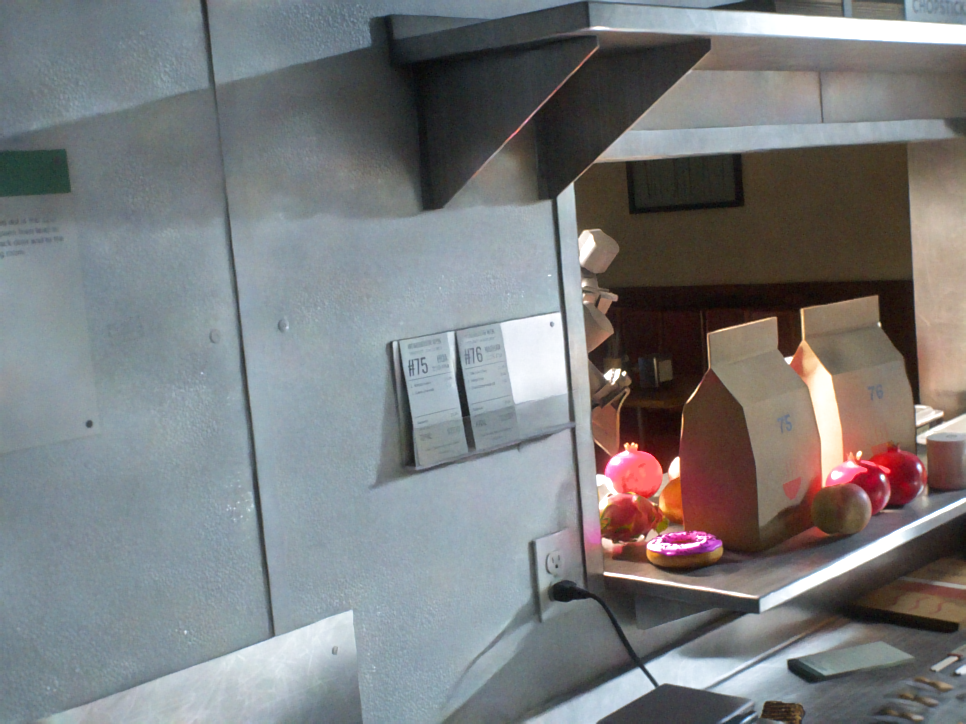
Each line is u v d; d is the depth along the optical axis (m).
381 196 1.625
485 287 1.754
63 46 1.330
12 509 1.303
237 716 1.489
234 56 1.472
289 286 1.531
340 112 1.578
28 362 1.309
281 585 1.528
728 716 1.583
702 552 1.902
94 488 1.364
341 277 1.584
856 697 1.970
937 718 1.871
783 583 1.811
